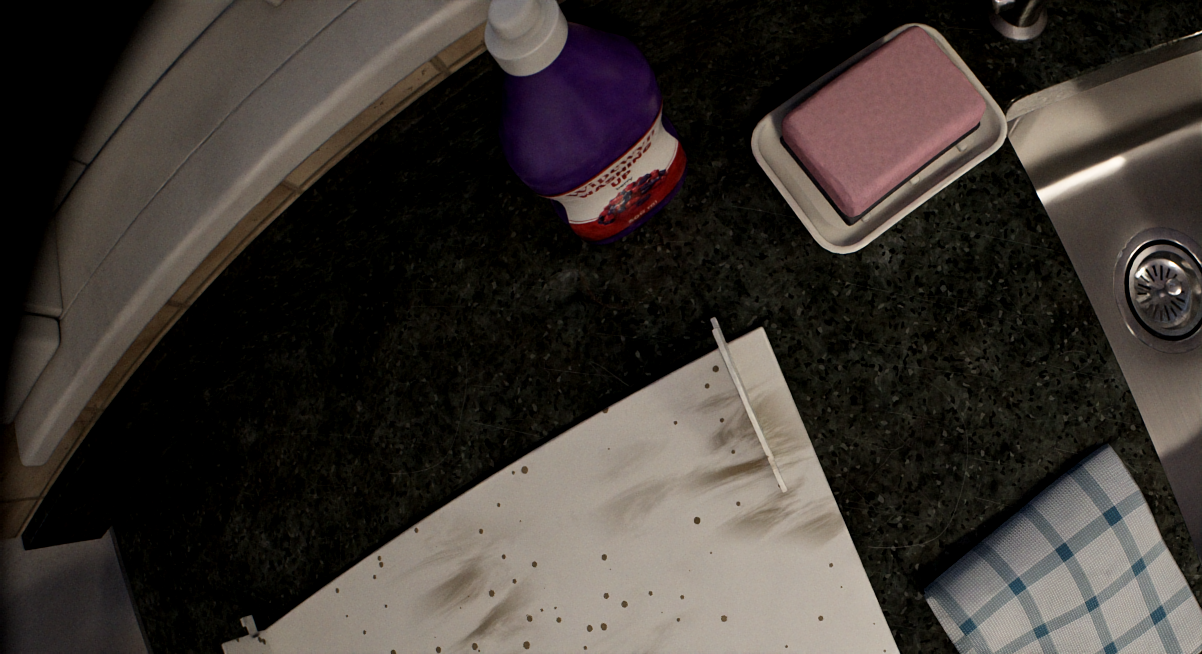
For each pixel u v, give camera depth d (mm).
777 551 467
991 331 475
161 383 342
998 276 472
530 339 447
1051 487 479
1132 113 629
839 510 471
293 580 442
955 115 413
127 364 308
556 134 298
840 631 475
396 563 444
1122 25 463
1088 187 719
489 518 448
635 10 364
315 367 431
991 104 446
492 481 446
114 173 228
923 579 485
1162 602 494
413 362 440
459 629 452
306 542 441
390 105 319
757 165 451
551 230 442
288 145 248
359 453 441
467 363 444
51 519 326
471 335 443
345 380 435
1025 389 480
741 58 443
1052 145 625
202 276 312
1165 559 491
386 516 447
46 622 450
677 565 462
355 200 357
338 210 353
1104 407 486
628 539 458
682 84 441
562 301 447
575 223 396
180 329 325
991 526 486
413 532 443
